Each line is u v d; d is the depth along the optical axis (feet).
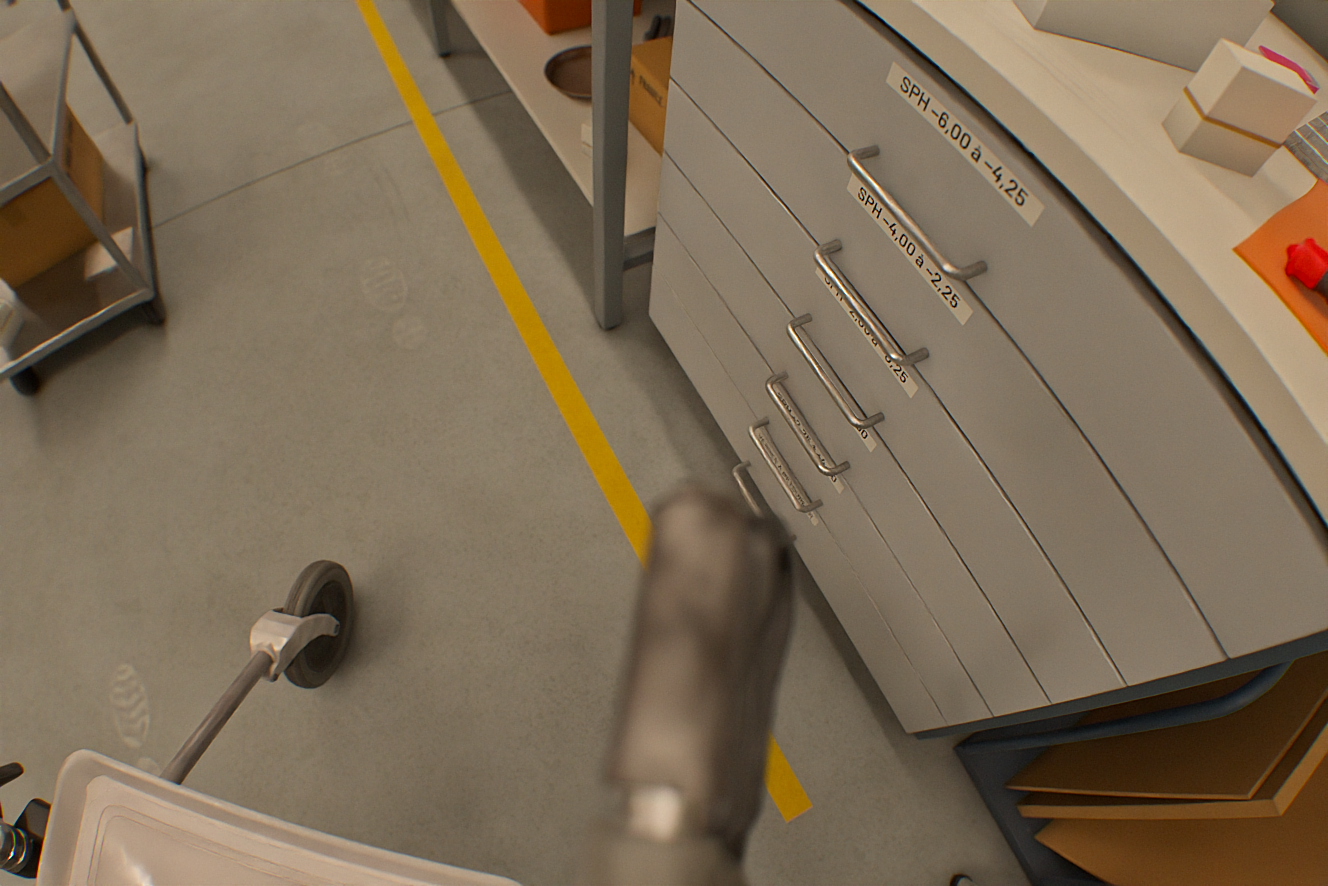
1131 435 1.377
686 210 2.986
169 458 3.781
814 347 2.529
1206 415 1.172
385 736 3.265
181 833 1.263
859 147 1.803
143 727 3.104
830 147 1.916
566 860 3.096
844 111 1.783
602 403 4.174
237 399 3.992
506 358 4.257
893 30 1.807
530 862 3.076
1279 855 2.221
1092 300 1.334
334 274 4.453
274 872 1.261
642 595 0.598
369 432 3.971
